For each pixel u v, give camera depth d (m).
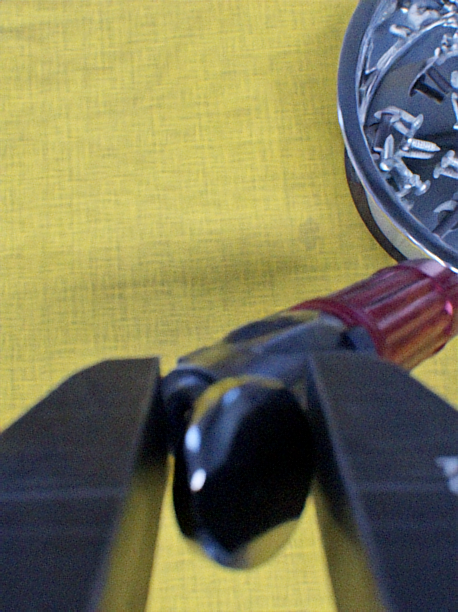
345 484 0.065
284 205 0.312
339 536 0.070
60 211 0.317
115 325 0.303
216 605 0.275
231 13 0.336
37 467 0.068
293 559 0.277
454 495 0.061
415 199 0.292
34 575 0.053
